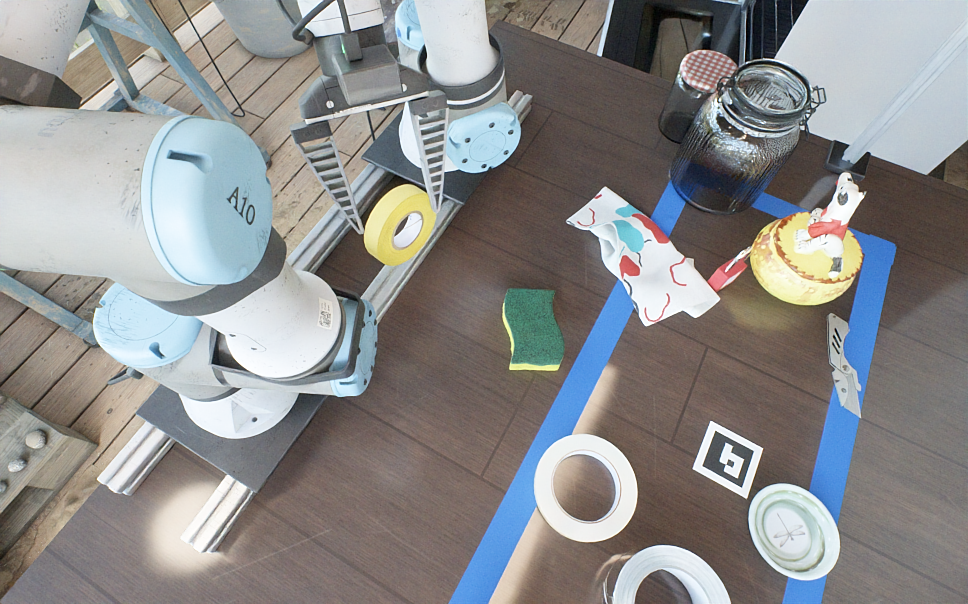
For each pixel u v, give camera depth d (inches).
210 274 8.58
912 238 29.76
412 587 21.22
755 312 27.37
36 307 58.04
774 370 25.87
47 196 7.75
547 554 21.87
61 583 21.07
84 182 7.71
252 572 21.37
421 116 27.17
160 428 22.61
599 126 33.43
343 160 78.73
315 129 16.97
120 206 7.75
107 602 20.79
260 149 75.58
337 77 15.15
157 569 21.36
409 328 26.59
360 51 14.17
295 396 23.15
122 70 74.58
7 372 62.41
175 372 16.96
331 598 20.99
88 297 67.49
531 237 29.33
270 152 79.26
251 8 79.06
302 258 27.06
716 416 24.74
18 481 51.38
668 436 24.26
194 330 16.34
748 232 29.75
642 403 24.97
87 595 20.89
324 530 22.15
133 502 22.53
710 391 25.31
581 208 30.34
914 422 24.77
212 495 21.61
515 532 22.24
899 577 21.70
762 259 26.38
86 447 57.03
